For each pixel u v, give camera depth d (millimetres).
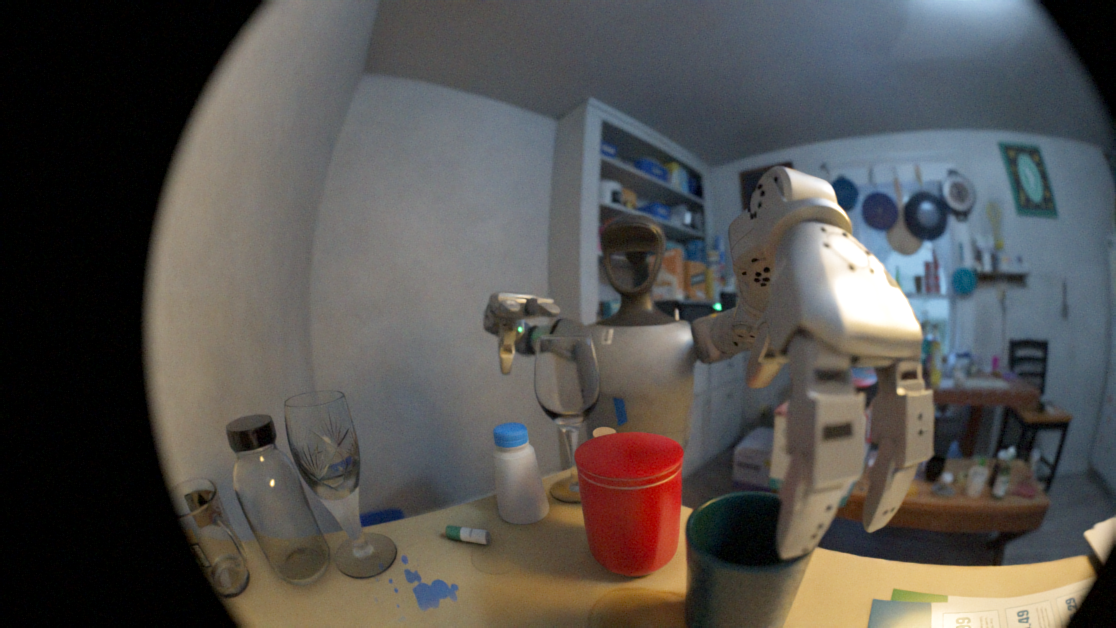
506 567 211
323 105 436
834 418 102
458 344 1389
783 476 1009
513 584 191
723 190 2515
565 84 1365
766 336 204
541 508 299
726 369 2202
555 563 227
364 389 1005
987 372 1097
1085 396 542
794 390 119
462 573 188
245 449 76
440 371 1313
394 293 1125
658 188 2192
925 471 822
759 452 1755
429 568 180
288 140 294
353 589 113
